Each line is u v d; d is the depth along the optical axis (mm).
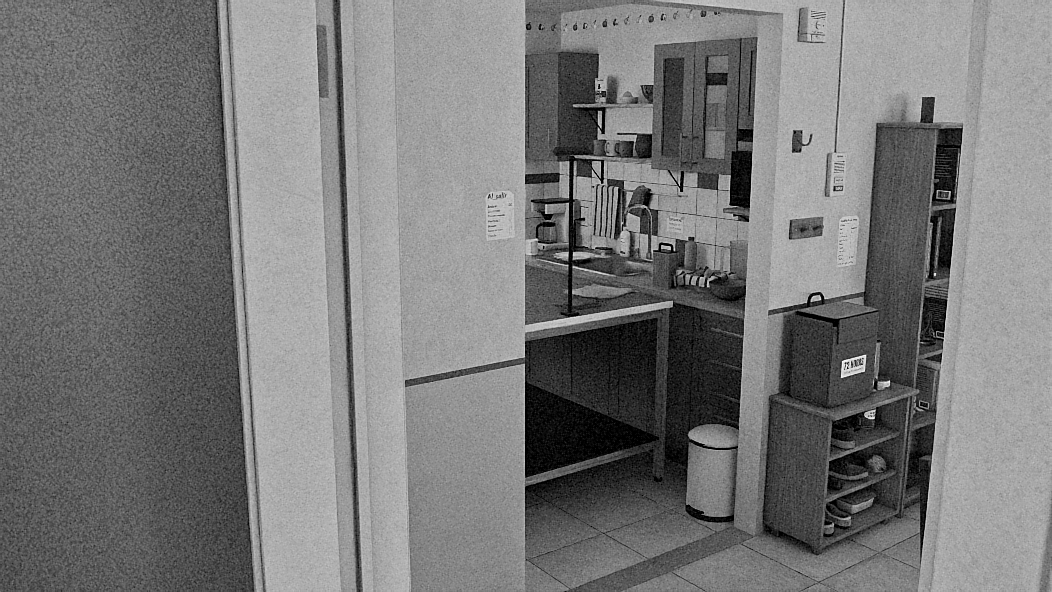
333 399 1219
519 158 2800
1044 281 420
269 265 1082
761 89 3523
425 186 2623
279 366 1111
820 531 3582
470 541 2930
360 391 1228
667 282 4443
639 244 5372
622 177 5422
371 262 1219
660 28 5029
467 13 2611
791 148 3547
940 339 4140
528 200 5807
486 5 2644
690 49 4449
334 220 1178
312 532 1177
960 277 464
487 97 2697
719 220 4833
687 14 4853
